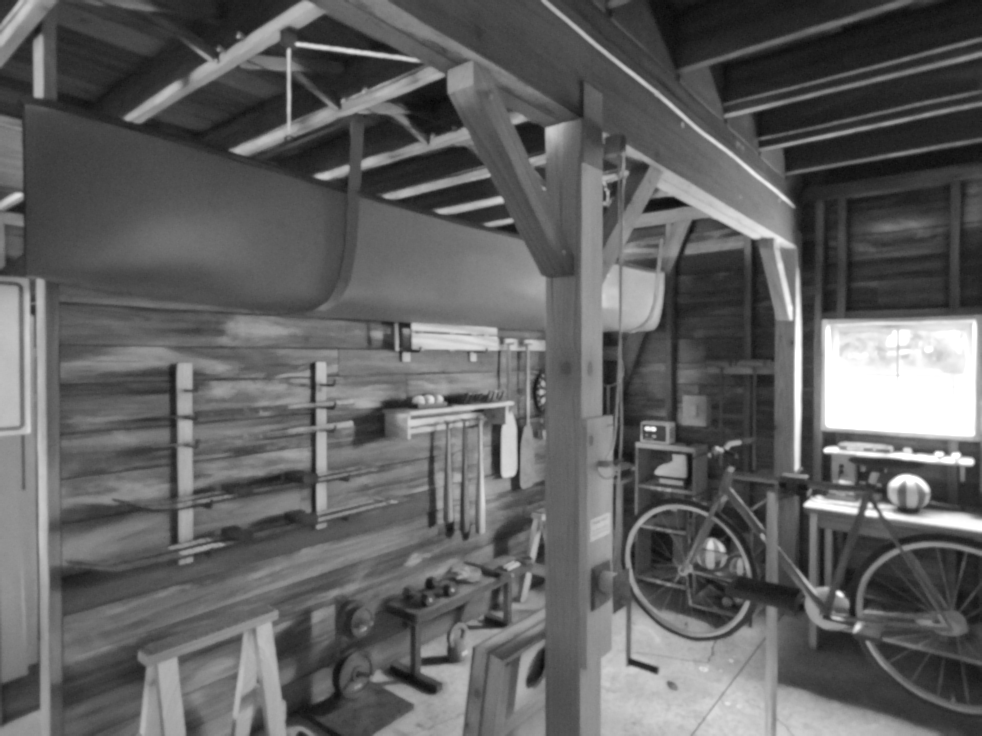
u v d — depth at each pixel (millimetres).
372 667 3159
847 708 3121
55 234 1600
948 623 2240
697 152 2706
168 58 2774
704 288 4848
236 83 3166
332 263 1973
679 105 2540
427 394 3814
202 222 1734
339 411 3287
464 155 4074
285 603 3043
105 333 2404
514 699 2038
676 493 4663
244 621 2555
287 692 3057
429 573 3840
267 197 1821
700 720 3018
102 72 3044
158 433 2562
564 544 1973
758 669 3510
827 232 4292
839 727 2960
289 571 3058
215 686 2765
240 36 2323
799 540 4431
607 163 4076
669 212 4921
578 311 1930
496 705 1865
